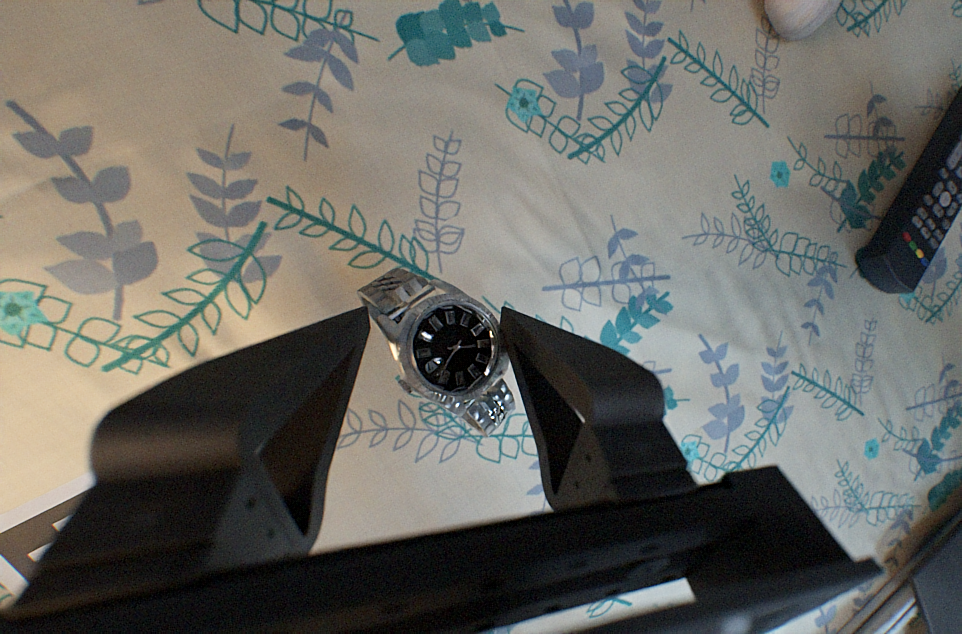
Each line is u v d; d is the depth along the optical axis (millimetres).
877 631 326
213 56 173
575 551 60
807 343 299
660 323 257
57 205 162
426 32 199
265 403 66
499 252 220
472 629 73
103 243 167
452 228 211
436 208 208
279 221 186
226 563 55
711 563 83
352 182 194
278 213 186
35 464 166
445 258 211
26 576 168
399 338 117
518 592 75
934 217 297
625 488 71
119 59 164
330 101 189
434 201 207
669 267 255
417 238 206
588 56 226
